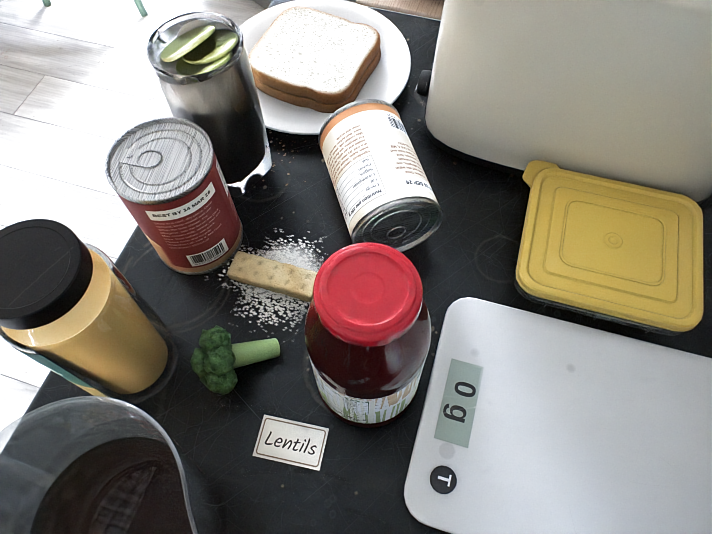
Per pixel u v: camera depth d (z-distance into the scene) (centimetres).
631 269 41.5
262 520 37.3
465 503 35.9
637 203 44.4
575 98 40.8
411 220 43.7
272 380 42.0
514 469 36.8
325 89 52.2
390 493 37.9
